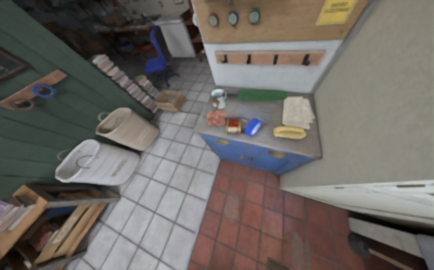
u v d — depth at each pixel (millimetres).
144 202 1360
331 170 492
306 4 449
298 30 522
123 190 1475
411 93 270
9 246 777
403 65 295
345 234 986
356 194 514
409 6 304
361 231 900
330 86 605
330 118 559
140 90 1841
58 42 1079
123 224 1270
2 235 814
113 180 1360
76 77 1216
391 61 325
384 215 742
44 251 951
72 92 1215
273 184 1266
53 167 1168
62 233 1032
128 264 1087
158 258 1079
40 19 4349
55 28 4075
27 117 994
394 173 276
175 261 1051
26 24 927
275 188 1243
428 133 232
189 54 3075
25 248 999
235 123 689
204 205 1254
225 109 833
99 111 1434
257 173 1350
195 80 2579
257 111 761
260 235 1061
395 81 307
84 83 1277
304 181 712
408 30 297
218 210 1211
